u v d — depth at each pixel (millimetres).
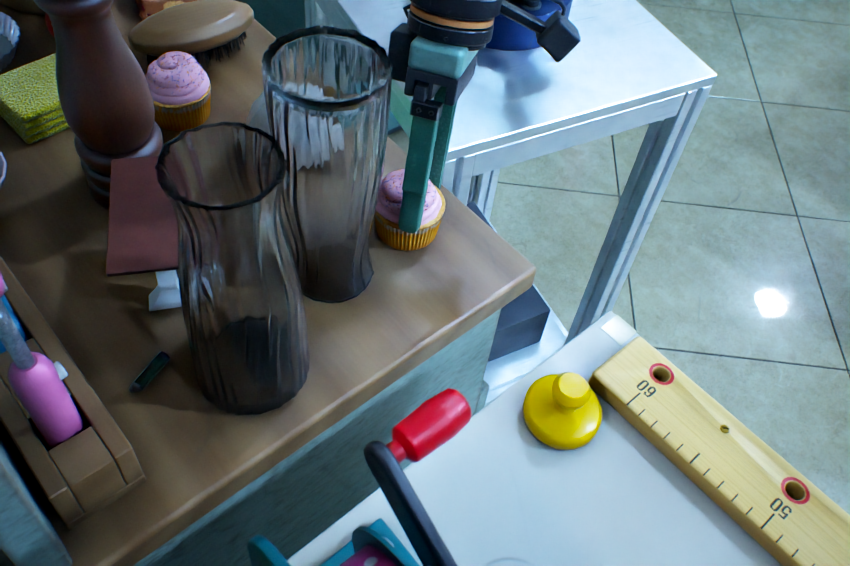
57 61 567
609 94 917
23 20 805
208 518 551
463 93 893
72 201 658
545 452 486
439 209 649
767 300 1778
